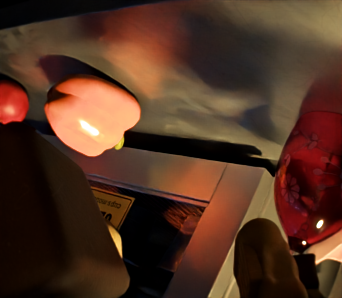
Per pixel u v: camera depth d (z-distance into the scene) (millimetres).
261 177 434
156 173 517
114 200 542
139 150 555
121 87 479
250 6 282
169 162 515
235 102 400
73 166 71
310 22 269
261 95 371
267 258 182
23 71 567
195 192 470
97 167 582
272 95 363
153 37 366
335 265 589
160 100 465
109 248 67
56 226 53
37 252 51
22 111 600
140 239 645
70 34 423
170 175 503
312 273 258
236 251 200
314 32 276
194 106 443
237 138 463
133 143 623
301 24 275
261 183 434
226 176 458
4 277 51
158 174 514
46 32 441
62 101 437
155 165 525
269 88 356
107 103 449
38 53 496
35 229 52
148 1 329
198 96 421
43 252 51
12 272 51
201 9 307
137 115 475
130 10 345
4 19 498
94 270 55
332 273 585
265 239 190
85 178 75
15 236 52
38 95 625
